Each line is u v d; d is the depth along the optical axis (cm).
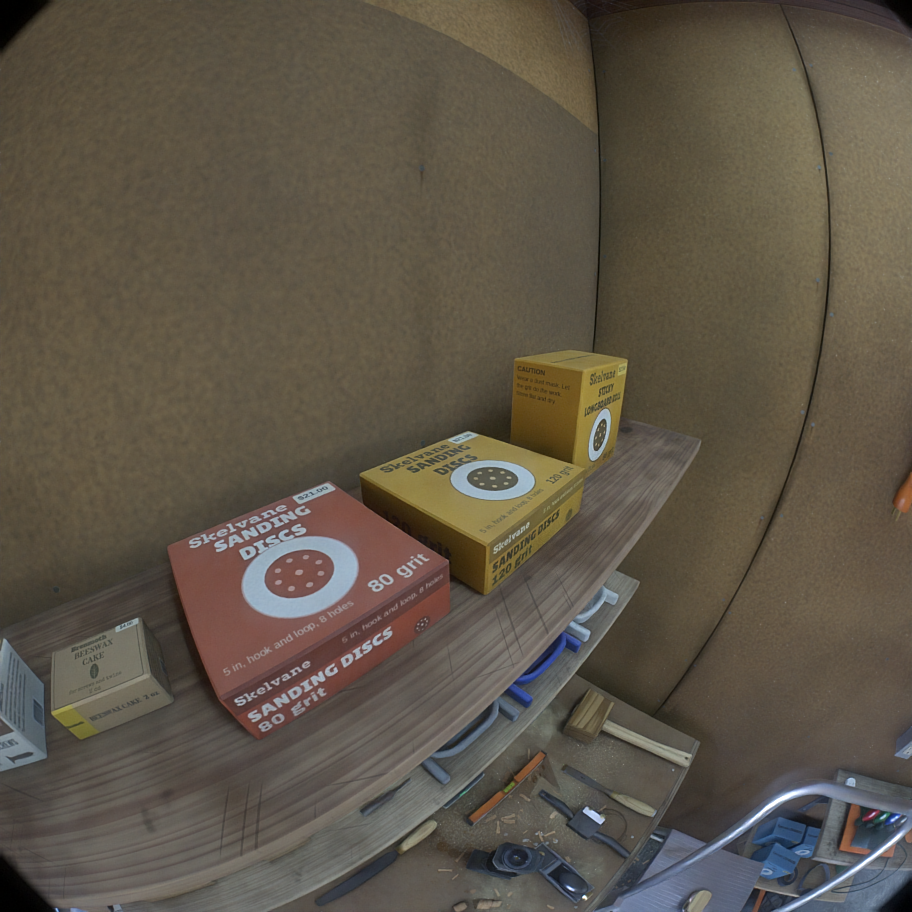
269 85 15.9
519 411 35.9
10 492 11.6
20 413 11.7
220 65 12.2
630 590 61.4
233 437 25.3
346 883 33.2
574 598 22.0
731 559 54.5
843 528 37.7
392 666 17.3
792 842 30.6
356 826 25.0
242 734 12.1
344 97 20.5
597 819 45.9
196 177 16.2
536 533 25.4
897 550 29.6
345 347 30.3
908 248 18.7
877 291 25.7
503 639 19.2
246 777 10.1
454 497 25.6
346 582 17.4
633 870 66.2
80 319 13.9
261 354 25.1
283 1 11.2
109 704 9.4
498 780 59.1
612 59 37.1
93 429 16.6
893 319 24.9
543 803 53.0
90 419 16.3
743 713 55.3
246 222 20.4
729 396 48.9
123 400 18.0
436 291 35.4
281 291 24.5
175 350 20.0
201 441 23.3
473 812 51.8
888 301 24.7
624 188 48.8
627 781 55.0
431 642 19.0
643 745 60.3
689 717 66.8
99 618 15.7
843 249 27.6
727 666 57.8
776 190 31.6
